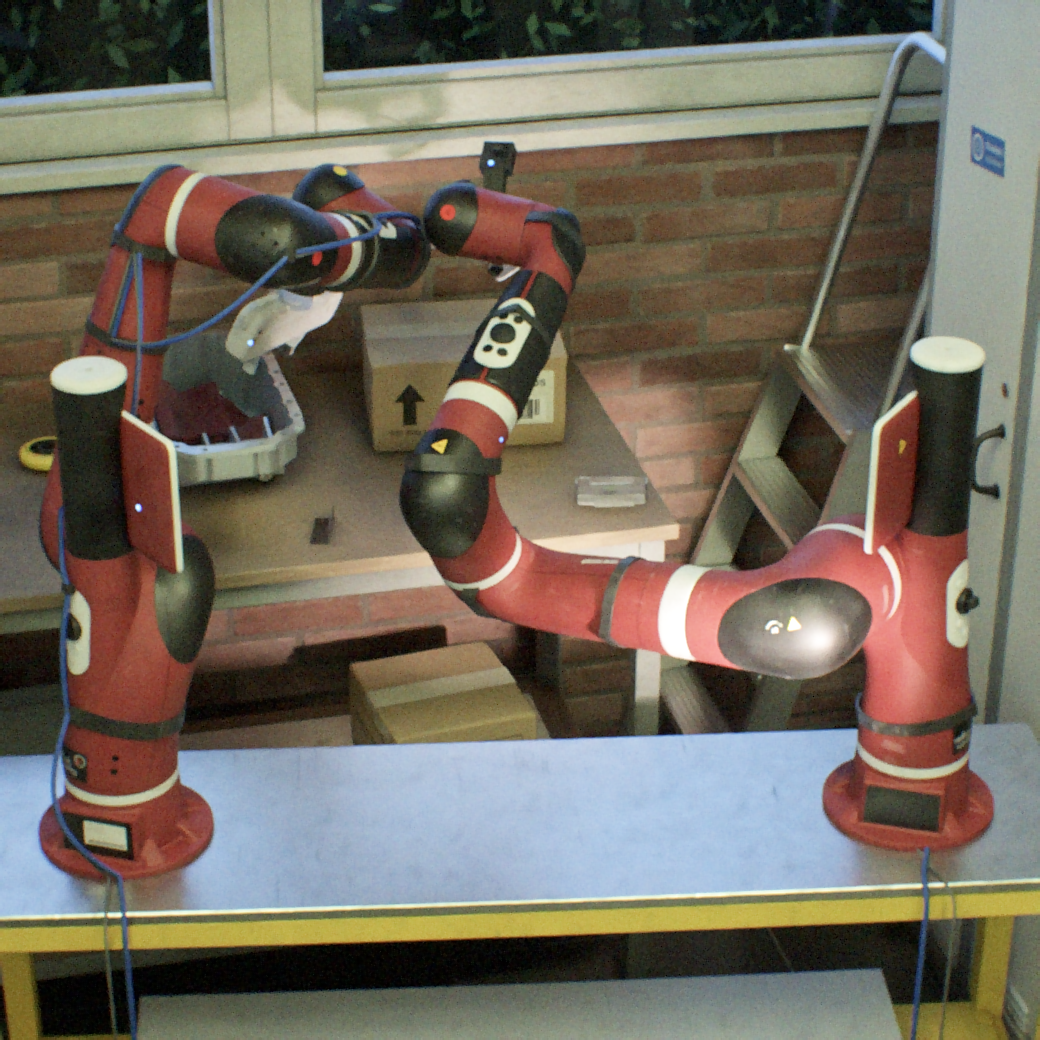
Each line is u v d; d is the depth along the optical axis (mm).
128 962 2953
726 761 3242
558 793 3179
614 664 4382
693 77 3957
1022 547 3396
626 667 4390
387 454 3693
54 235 3807
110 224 3820
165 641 2941
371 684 3935
